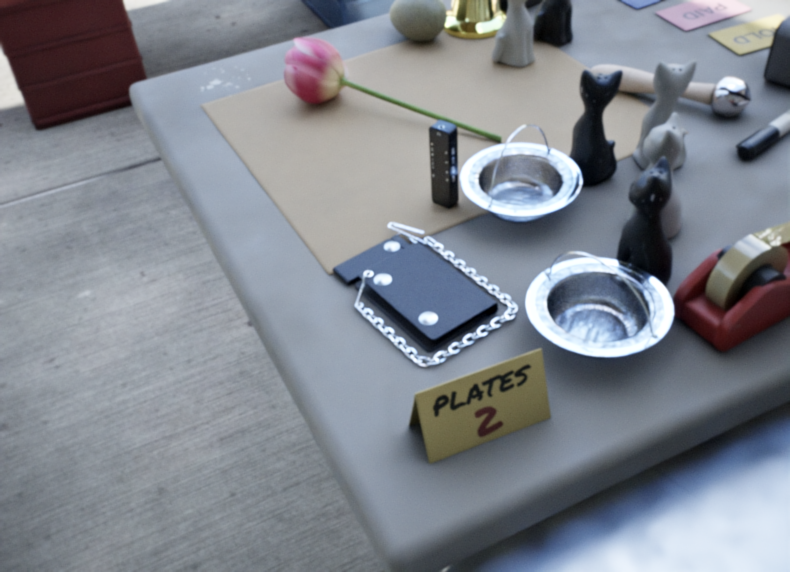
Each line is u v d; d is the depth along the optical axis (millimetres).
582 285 761
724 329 678
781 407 748
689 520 674
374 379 695
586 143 842
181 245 2036
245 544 1441
